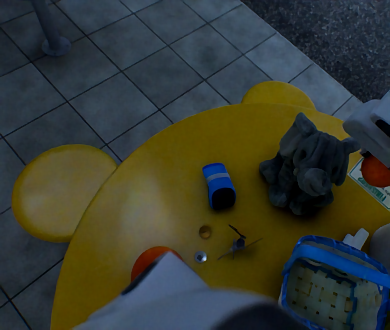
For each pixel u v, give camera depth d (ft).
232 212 2.491
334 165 2.059
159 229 2.339
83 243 2.209
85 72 5.704
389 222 2.686
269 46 6.779
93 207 2.328
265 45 6.772
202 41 6.515
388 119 1.406
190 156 2.642
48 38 5.561
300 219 2.562
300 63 6.713
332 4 7.782
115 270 2.169
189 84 5.978
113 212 2.336
